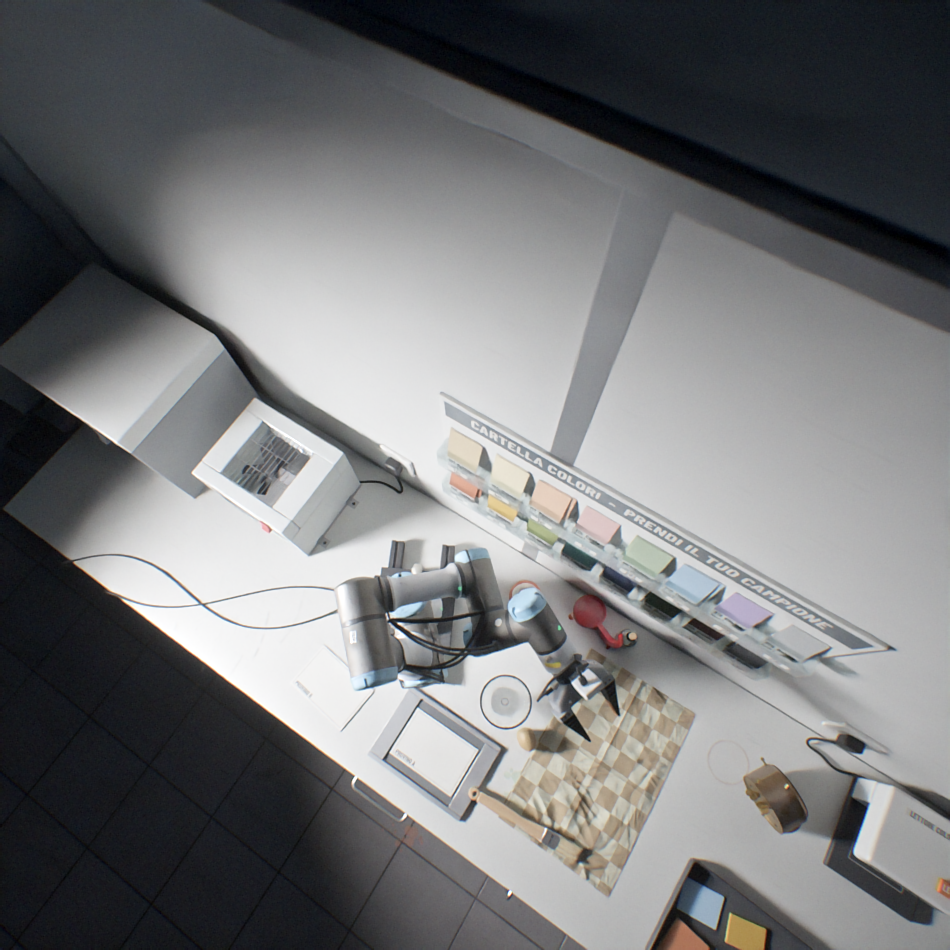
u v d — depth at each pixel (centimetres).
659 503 80.4
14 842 203.4
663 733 129.7
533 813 124.6
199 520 149.0
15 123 98.7
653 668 134.6
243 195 74.5
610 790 125.9
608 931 117.1
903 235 35.9
